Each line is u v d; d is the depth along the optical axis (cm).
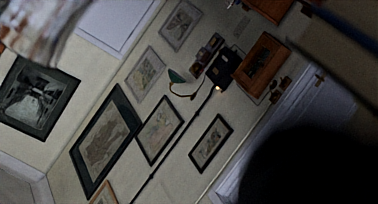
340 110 491.4
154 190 638.1
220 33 659.0
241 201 5.9
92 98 823.1
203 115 623.9
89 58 804.8
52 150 842.9
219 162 573.9
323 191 5.4
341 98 497.8
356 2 36.3
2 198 769.7
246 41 616.0
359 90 33.6
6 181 811.4
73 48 798.7
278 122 6.4
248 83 567.6
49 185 831.2
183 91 670.7
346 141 5.6
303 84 530.6
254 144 6.6
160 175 640.7
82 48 799.6
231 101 596.6
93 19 788.4
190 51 692.3
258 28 608.5
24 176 844.1
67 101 819.4
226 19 660.6
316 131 6.0
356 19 35.8
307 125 6.3
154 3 786.0
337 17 36.6
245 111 573.6
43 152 842.8
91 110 825.5
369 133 5.7
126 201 670.6
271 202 5.6
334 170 5.4
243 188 6.0
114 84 804.5
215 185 562.0
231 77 607.2
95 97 822.9
